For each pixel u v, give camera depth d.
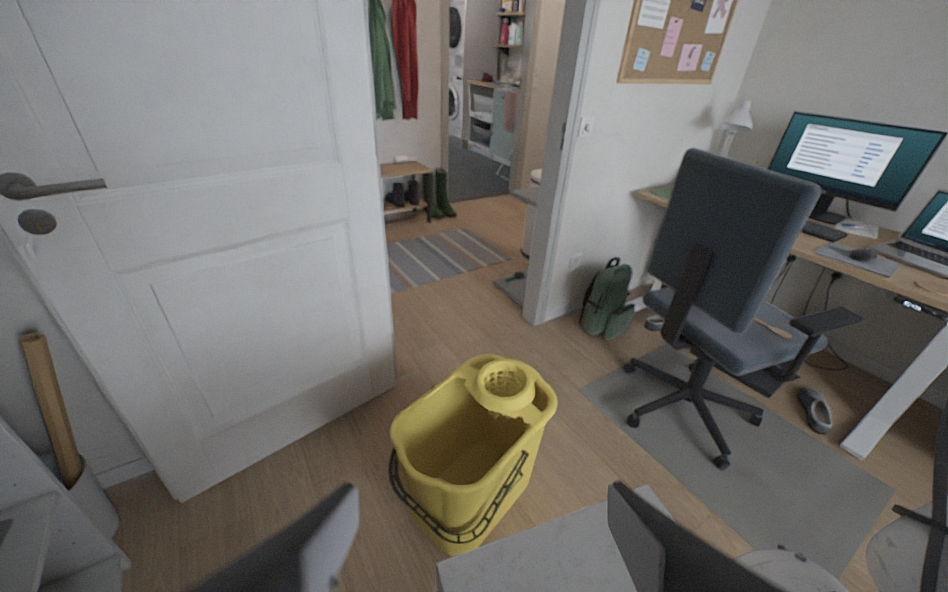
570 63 1.560
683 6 1.693
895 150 1.638
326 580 0.084
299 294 1.261
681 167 1.272
